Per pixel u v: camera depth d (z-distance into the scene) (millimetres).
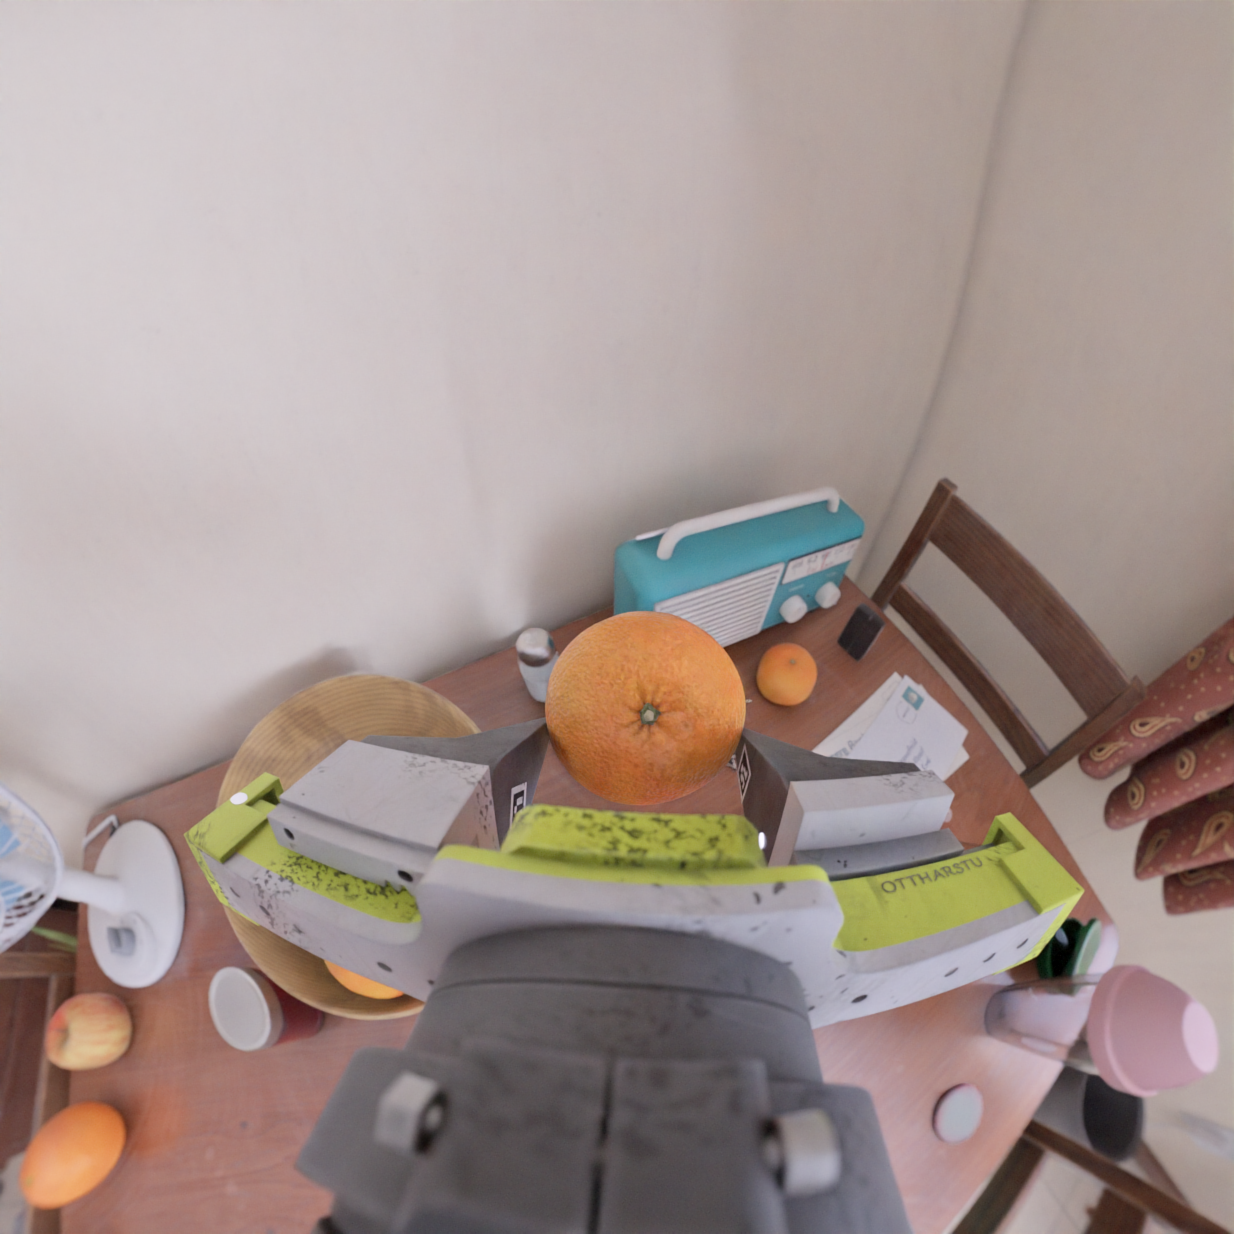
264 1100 132
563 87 146
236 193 109
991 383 478
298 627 351
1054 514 455
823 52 141
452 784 80
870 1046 196
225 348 174
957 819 330
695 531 363
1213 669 167
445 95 125
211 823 60
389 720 364
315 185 135
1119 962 295
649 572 364
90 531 168
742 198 255
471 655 502
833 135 214
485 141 162
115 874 208
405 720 362
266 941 199
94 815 269
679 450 438
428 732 358
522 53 117
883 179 261
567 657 130
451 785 80
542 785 386
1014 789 336
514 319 272
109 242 78
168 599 249
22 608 141
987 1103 119
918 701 423
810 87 171
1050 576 493
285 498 271
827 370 447
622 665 122
